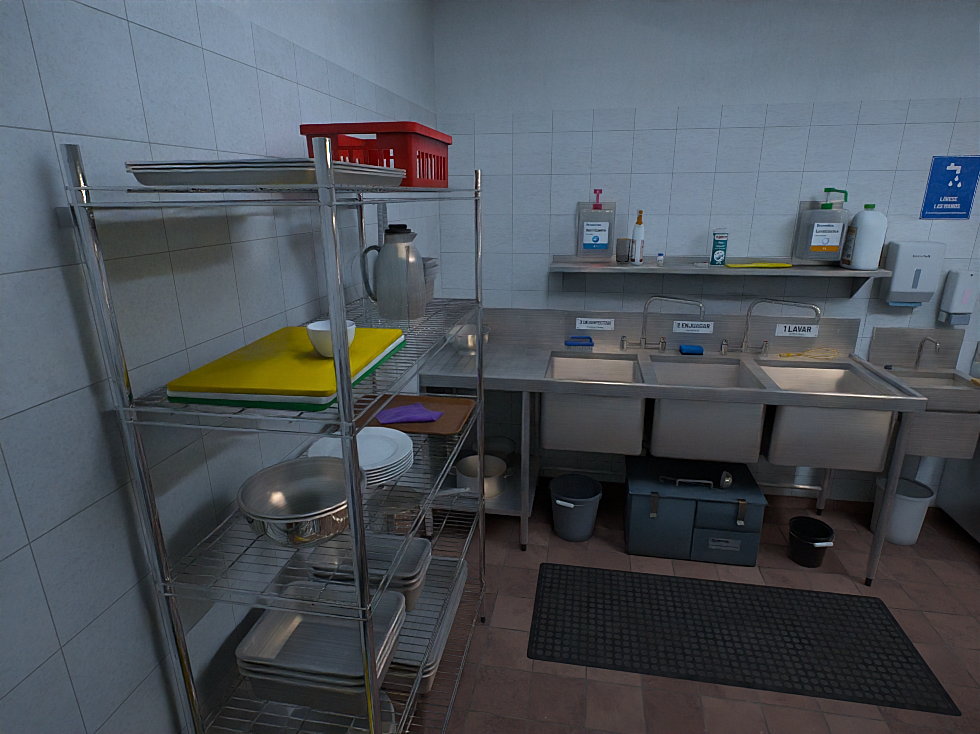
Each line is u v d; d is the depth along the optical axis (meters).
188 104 1.141
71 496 0.922
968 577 2.590
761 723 1.884
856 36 2.473
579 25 2.645
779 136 2.640
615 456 3.275
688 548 2.687
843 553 2.768
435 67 2.810
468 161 2.919
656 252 2.893
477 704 1.960
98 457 0.969
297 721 1.432
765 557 2.741
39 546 0.871
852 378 2.722
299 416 0.915
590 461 3.312
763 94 2.600
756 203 2.743
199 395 0.962
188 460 1.191
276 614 1.380
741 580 2.579
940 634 2.258
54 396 0.884
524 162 2.872
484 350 3.010
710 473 2.825
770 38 2.530
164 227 1.093
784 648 2.185
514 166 2.887
